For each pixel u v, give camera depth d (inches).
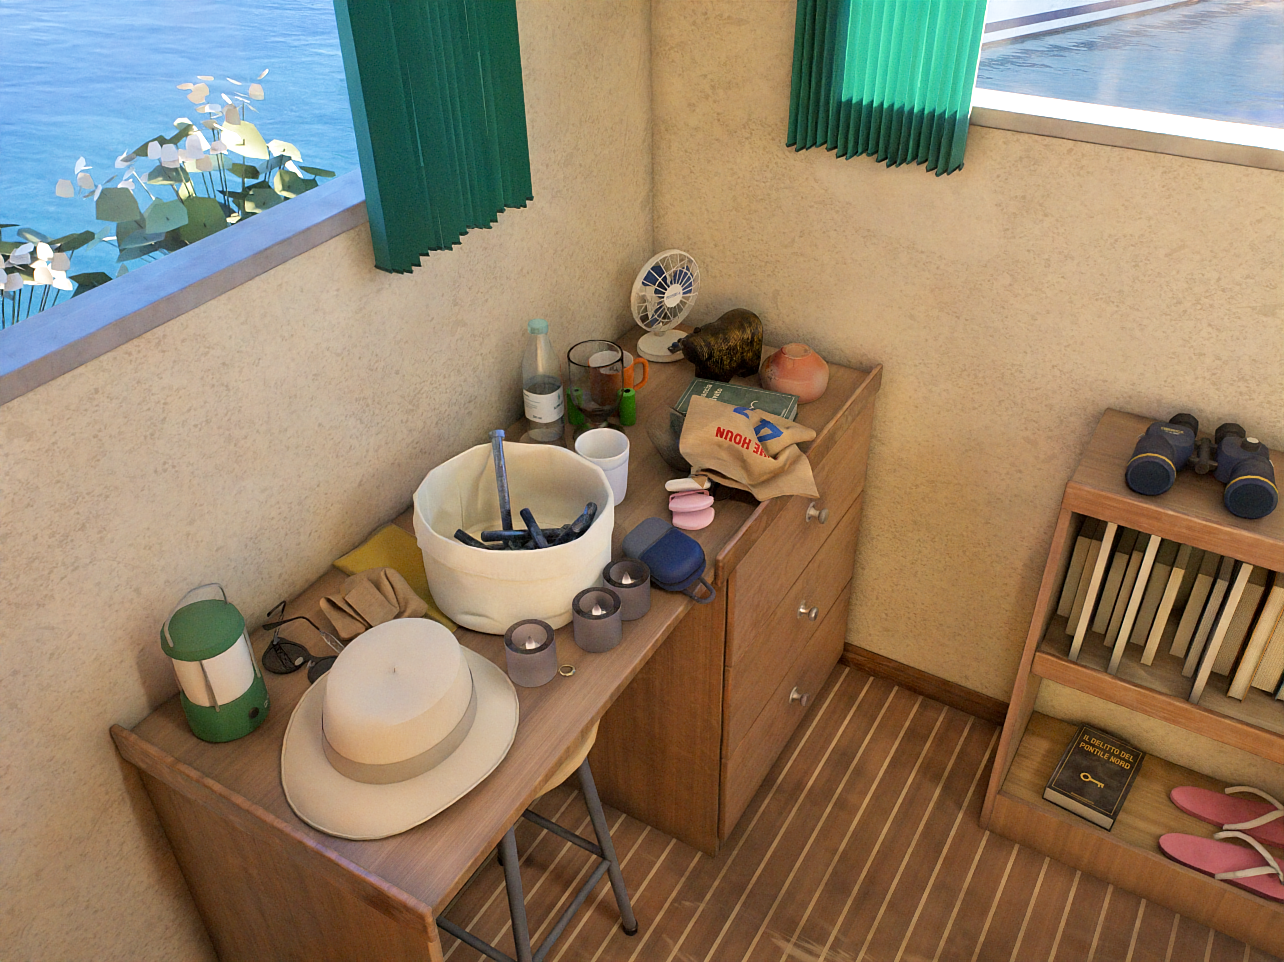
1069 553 72.89
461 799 49.79
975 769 87.78
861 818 84.22
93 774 52.59
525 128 63.28
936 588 87.47
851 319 78.83
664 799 81.05
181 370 49.99
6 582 45.63
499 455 61.57
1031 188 67.54
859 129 70.18
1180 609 77.17
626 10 72.13
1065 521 65.94
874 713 92.63
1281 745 66.23
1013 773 83.57
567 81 68.82
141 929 58.54
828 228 76.07
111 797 53.98
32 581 46.65
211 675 50.44
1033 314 71.61
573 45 68.27
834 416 72.98
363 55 51.40
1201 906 76.03
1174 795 81.08
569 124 70.36
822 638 87.42
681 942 76.30
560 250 73.73
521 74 61.51
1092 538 70.62
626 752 80.48
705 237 81.71
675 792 79.84
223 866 55.51
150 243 53.54
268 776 51.06
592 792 67.16
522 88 61.96
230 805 49.16
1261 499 61.34
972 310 73.66
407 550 63.94
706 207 80.32
